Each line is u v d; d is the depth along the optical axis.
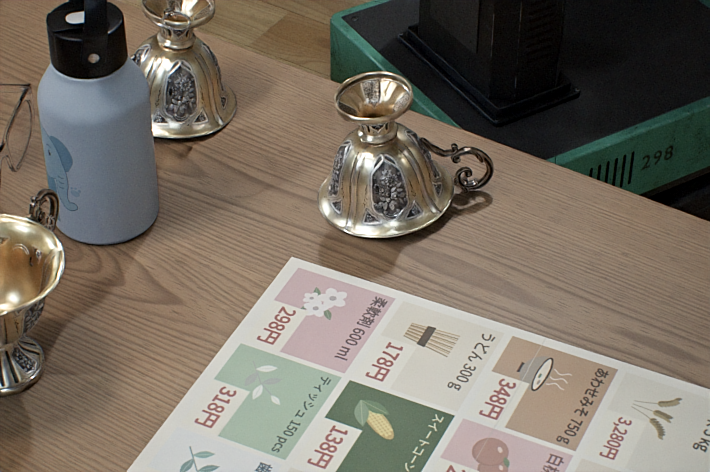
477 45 2.088
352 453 1.086
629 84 2.162
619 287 1.202
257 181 1.286
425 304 1.187
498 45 2.058
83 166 1.185
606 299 1.192
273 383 1.130
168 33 1.300
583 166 2.071
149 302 1.188
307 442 1.092
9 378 1.120
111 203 1.207
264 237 1.239
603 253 1.228
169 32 1.300
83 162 1.183
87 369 1.141
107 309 1.183
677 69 2.186
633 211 1.262
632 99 2.139
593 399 1.121
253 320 1.174
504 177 1.290
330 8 2.729
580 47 2.221
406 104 1.200
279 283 1.202
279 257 1.223
